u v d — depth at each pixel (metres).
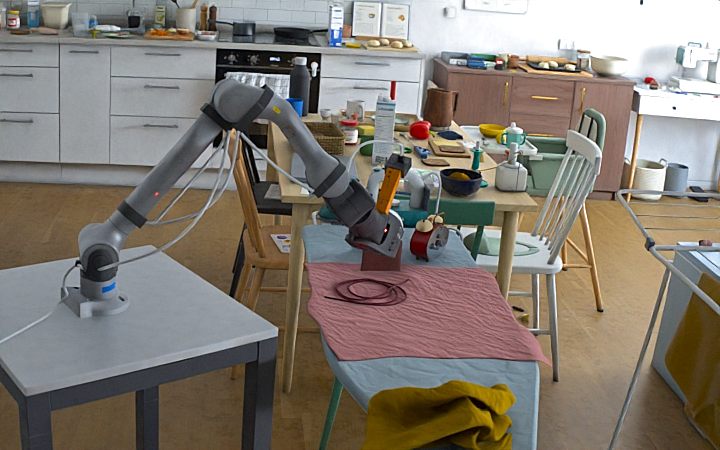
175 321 1.563
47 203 5.081
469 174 3.053
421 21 5.731
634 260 4.621
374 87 5.265
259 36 5.486
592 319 3.868
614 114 5.497
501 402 1.290
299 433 2.912
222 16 5.690
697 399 1.873
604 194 5.686
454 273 1.934
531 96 5.419
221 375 3.271
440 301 1.784
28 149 5.326
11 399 3.005
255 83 5.182
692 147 6.015
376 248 1.785
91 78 5.212
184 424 2.931
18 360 1.388
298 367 3.359
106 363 1.400
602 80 5.419
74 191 5.323
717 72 5.570
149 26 5.532
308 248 2.050
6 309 1.566
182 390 3.149
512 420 1.347
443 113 3.895
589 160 3.240
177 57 5.189
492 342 1.611
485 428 1.262
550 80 5.427
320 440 2.790
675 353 1.966
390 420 1.335
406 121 3.994
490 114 5.483
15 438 2.774
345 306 1.744
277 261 3.144
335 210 1.641
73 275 1.734
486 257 3.269
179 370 1.465
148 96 5.252
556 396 3.192
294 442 2.858
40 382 1.327
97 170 5.447
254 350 1.544
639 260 4.623
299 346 3.528
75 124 5.290
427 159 3.421
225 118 1.531
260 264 3.153
